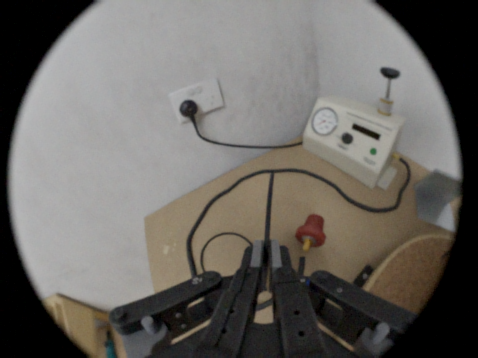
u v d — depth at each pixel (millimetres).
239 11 238
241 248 251
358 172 274
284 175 356
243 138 443
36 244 237
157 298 54
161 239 298
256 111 415
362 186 272
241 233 273
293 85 419
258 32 287
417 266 103
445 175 125
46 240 258
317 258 204
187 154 390
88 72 180
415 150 254
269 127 464
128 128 286
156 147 341
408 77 187
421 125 212
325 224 242
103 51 174
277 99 423
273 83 388
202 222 311
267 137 481
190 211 341
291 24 298
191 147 385
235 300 50
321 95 484
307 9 278
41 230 240
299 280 68
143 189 376
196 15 214
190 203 360
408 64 168
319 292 55
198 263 245
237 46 292
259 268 81
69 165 241
